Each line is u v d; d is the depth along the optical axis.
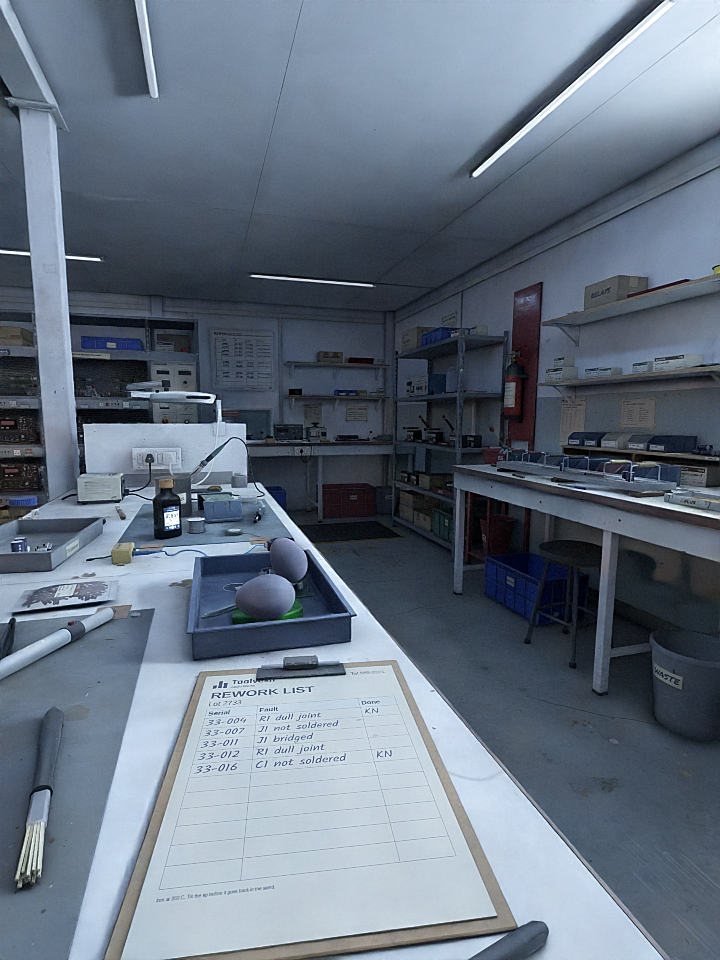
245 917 0.289
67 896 0.303
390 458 5.931
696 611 2.331
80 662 0.591
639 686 2.041
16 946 0.275
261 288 4.788
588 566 2.172
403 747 0.438
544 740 1.698
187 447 2.091
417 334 4.379
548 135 2.171
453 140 2.213
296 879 0.313
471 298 4.160
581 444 2.748
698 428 2.291
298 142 2.233
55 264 1.936
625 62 1.723
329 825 0.354
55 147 1.939
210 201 2.851
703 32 1.587
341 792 0.385
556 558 2.220
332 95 1.905
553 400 3.231
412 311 5.280
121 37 1.617
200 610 0.745
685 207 2.316
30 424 4.511
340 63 1.732
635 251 2.588
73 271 4.245
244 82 1.833
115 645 0.635
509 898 0.305
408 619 2.707
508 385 3.463
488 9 1.501
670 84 1.836
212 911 0.292
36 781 0.380
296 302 5.372
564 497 2.094
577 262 2.986
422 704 0.511
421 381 4.311
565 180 2.583
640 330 2.575
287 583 0.660
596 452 2.892
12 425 4.473
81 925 0.288
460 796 0.387
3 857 0.330
